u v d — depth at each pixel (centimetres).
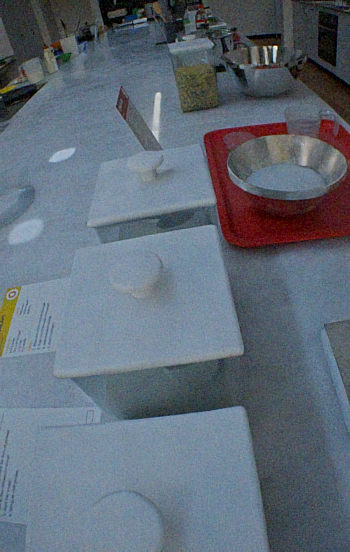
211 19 246.2
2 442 38.8
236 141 80.0
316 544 27.2
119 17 555.7
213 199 31.4
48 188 80.4
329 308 45.2
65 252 62.0
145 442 17.6
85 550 14.1
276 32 578.4
